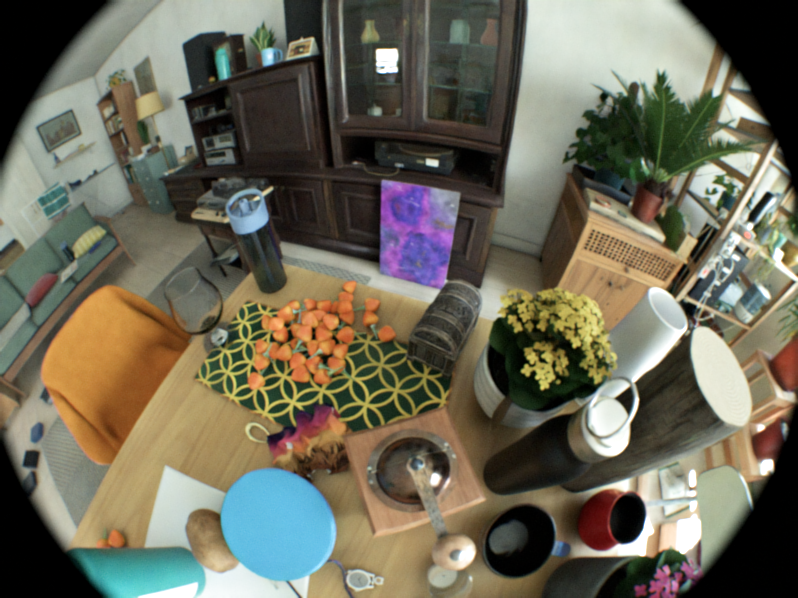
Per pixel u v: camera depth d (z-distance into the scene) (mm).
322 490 323
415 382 444
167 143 2253
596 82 883
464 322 416
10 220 1062
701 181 871
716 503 199
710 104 325
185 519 252
